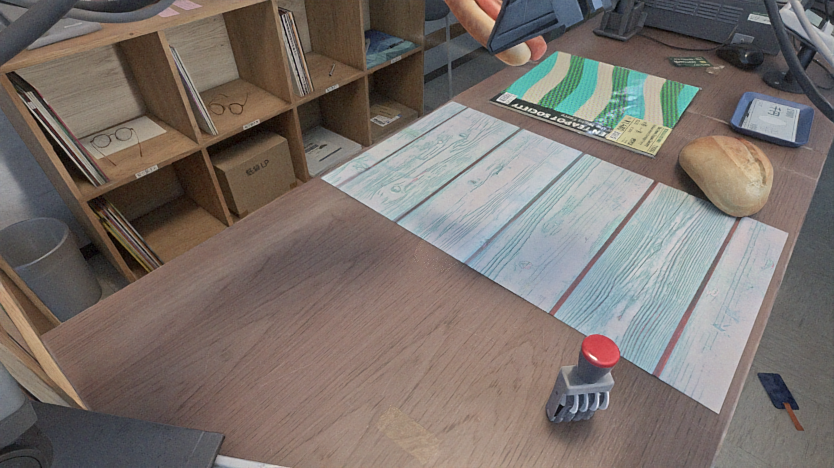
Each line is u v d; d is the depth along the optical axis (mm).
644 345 489
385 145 770
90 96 1550
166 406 437
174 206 1930
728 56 1030
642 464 402
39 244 1586
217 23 1762
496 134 799
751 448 1298
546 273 563
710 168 631
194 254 584
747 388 1432
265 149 1818
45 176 1571
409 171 716
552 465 401
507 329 504
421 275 561
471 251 589
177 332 498
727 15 1069
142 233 1808
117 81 1591
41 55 1124
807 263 1826
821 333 1584
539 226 625
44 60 1132
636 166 734
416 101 2431
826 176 2259
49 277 1452
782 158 754
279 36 1598
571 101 885
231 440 414
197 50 1751
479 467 399
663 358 477
